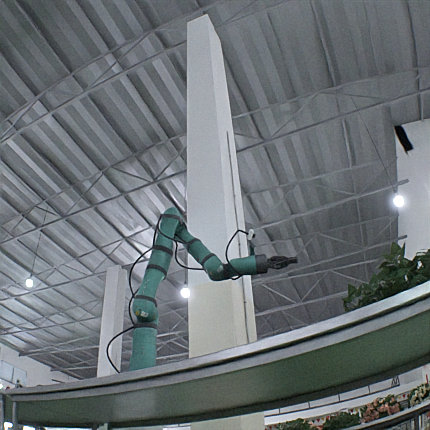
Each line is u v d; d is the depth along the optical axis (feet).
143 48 27.690
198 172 13.372
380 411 9.113
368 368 3.869
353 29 24.923
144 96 31.326
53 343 67.428
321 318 68.529
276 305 63.989
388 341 3.147
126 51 27.872
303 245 47.882
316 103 30.945
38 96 29.260
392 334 3.000
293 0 19.899
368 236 46.214
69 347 69.248
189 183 13.262
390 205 40.507
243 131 33.951
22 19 24.343
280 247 49.044
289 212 42.544
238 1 24.259
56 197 39.129
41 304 55.777
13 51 26.229
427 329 3.049
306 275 54.908
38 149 34.047
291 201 41.510
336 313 66.604
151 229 44.369
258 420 9.255
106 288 40.786
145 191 40.149
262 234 46.885
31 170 35.911
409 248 39.736
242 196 40.352
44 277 50.297
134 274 51.801
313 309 65.124
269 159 36.584
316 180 38.070
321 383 4.180
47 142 33.672
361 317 2.642
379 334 2.952
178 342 71.353
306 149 34.755
